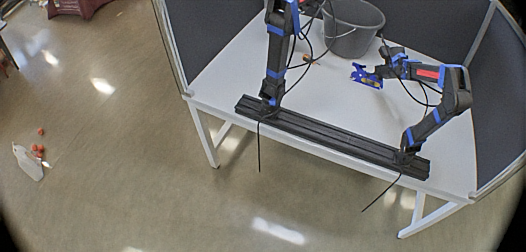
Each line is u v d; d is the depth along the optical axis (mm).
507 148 563
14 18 4843
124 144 1779
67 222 1303
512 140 541
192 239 1328
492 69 798
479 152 780
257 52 1273
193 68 1117
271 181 1584
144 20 3055
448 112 514
